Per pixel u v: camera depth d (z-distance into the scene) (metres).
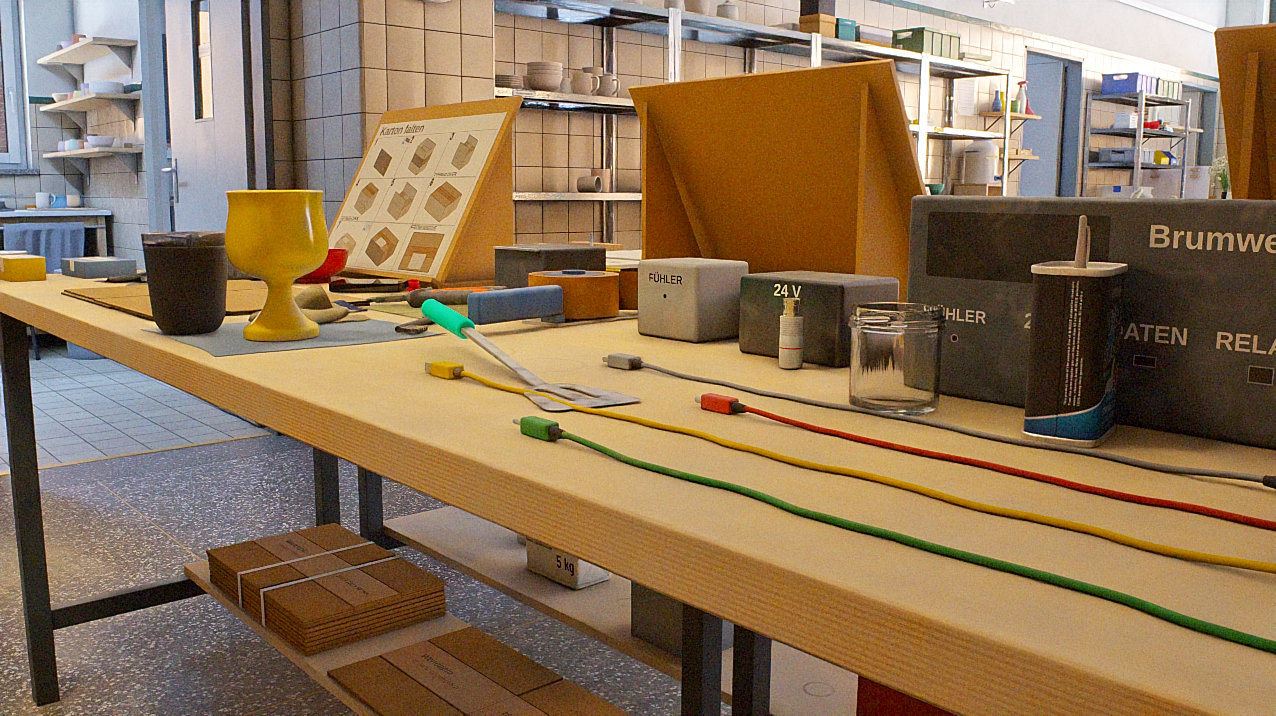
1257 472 0.563
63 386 5.045
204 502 3.175
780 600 0.424
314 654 1.684
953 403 0.751
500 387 0.789
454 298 1.307
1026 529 0.466
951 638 0.364
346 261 1.733
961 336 0.762
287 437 4.034
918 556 0.431
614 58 4.920
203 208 4.471
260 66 3.860
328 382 0.818
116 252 6.371
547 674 1.608
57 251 6.065
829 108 1.271
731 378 0.848
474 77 3.818
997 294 0.737
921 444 0.627
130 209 6.077
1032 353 0.632
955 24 6.915
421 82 3.672
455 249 1.618
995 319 0.740
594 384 0.818
